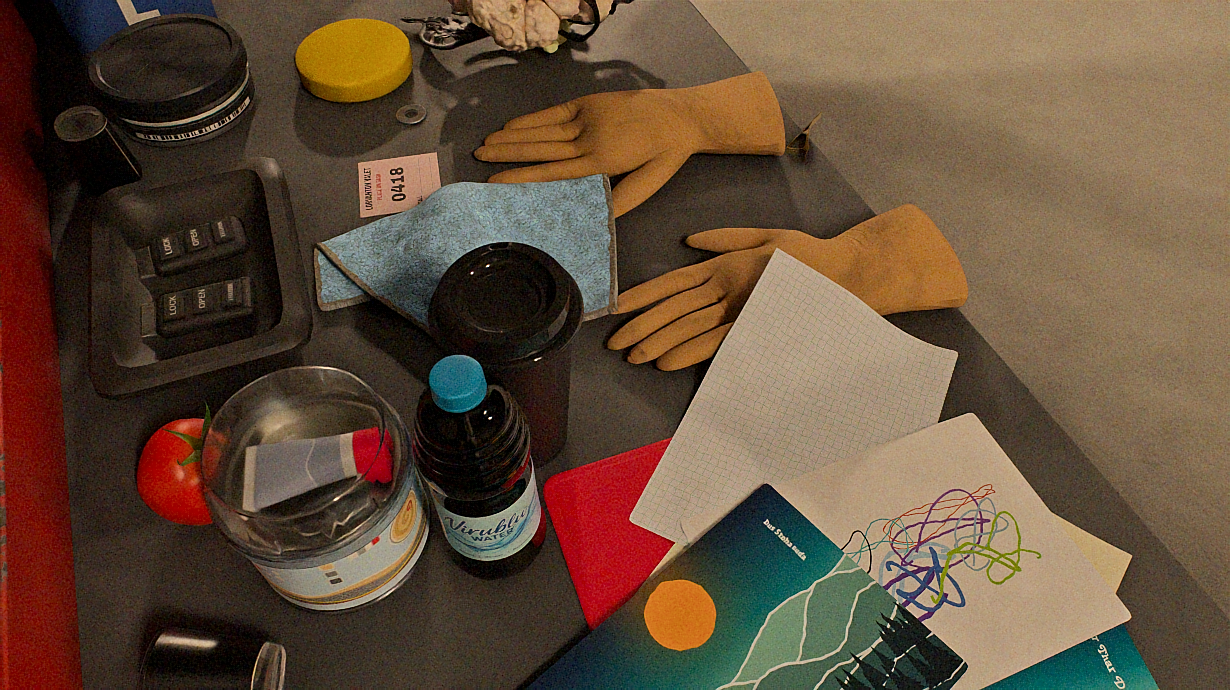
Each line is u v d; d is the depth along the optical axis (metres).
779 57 2.284
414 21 0.834
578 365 0.601
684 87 0.786
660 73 0.798
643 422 0.573
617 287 0.630
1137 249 1.874
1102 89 2.206
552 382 0.480
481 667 0.478
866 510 0.532
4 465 0.470
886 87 2.209
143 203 0.664
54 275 0.649
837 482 0.543
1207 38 2.339
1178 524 1.489
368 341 0.613
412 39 0.829
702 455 0.556
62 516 0.518
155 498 0.490
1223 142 2.084
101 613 0.496
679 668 0.475
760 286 0.583
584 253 0.651
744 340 0.583
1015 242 1.886
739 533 0.522
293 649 0.484
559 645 0.485
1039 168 2.028
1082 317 1.761
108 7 0.795
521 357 0.444
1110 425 1.608
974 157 2.050
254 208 0.674
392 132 0.748
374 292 0.623
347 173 0.717
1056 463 0.555
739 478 0.546
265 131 0.748
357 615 0.495
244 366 0.572
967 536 0.522
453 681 0.474
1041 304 1.781
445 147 0.736
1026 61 2.276
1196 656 0.483
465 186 0.663
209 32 0.749
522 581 0.508
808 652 0.480
